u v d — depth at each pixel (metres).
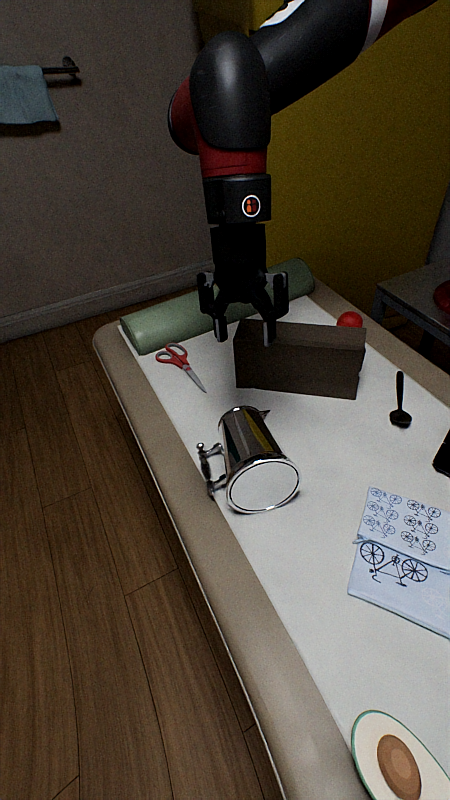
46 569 1.415
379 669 0.582
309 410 0.914
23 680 1.211
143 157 2.078
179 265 2.512
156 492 1.590
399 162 1.609
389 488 0.769
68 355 2.208
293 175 1.511
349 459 0.818
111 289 2.406
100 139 1.959
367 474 0.792
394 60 1.399
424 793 0.494
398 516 0.716
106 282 2.377
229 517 0.747
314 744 0.537
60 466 1.706
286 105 0.663
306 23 0.615
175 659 1.209
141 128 2.004
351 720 0.550
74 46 1.768
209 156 0.515
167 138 2.075
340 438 0.855
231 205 0.508
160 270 2.477
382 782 0.496
